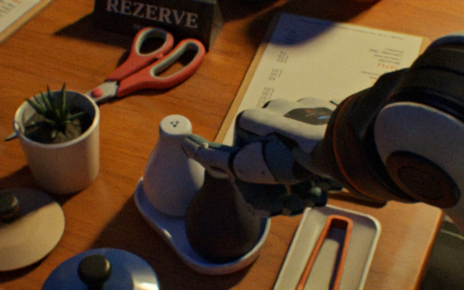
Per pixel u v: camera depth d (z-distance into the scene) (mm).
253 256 730
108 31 960
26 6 980
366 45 926
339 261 735
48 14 982
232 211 702
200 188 714
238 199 704
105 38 952
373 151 448
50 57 930
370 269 735
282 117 547
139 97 885
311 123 529
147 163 755
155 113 869
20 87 898
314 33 941
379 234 746
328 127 484
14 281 730
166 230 761
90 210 783
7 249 735
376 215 775
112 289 641
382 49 922
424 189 413
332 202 786
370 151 447
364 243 745
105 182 806
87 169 785
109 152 832
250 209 592
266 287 723
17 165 822
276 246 753
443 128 388
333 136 477
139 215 778
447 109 392
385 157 420
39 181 792
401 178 420
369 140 448
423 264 739
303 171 525
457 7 983
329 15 975
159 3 931
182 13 927
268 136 541
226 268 721
